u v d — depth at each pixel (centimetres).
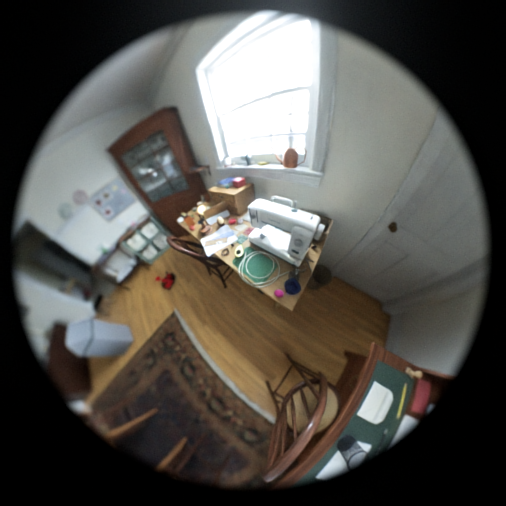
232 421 41.5
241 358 82.7
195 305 122.6
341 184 51.3
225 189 92.6
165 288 139.5
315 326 91.4
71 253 158.0
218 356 84.9
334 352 71.1
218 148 87.6
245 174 93.7
